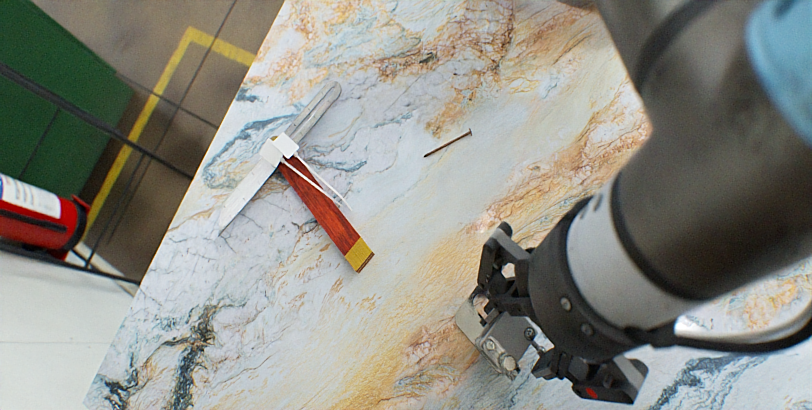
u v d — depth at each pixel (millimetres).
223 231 462
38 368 680
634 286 159
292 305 424
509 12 472
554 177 412
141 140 1538
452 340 387
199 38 1625
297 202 455
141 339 444
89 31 1755
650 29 135
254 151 483
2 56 1156
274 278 435
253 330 424
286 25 526
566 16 458
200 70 1578
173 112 1547
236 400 408
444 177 432
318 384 398
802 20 87
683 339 177
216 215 469
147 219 1438
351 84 484
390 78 476
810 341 333
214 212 470
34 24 1211
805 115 88
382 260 420
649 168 140
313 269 431
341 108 477
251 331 424
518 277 267
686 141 123
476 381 374
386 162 449
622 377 244
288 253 440
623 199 155
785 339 152
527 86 443
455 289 399
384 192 440
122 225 1450
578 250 189
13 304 819
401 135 454
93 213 1488
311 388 398
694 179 120
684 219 127
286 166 451
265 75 510
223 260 452
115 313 1087
